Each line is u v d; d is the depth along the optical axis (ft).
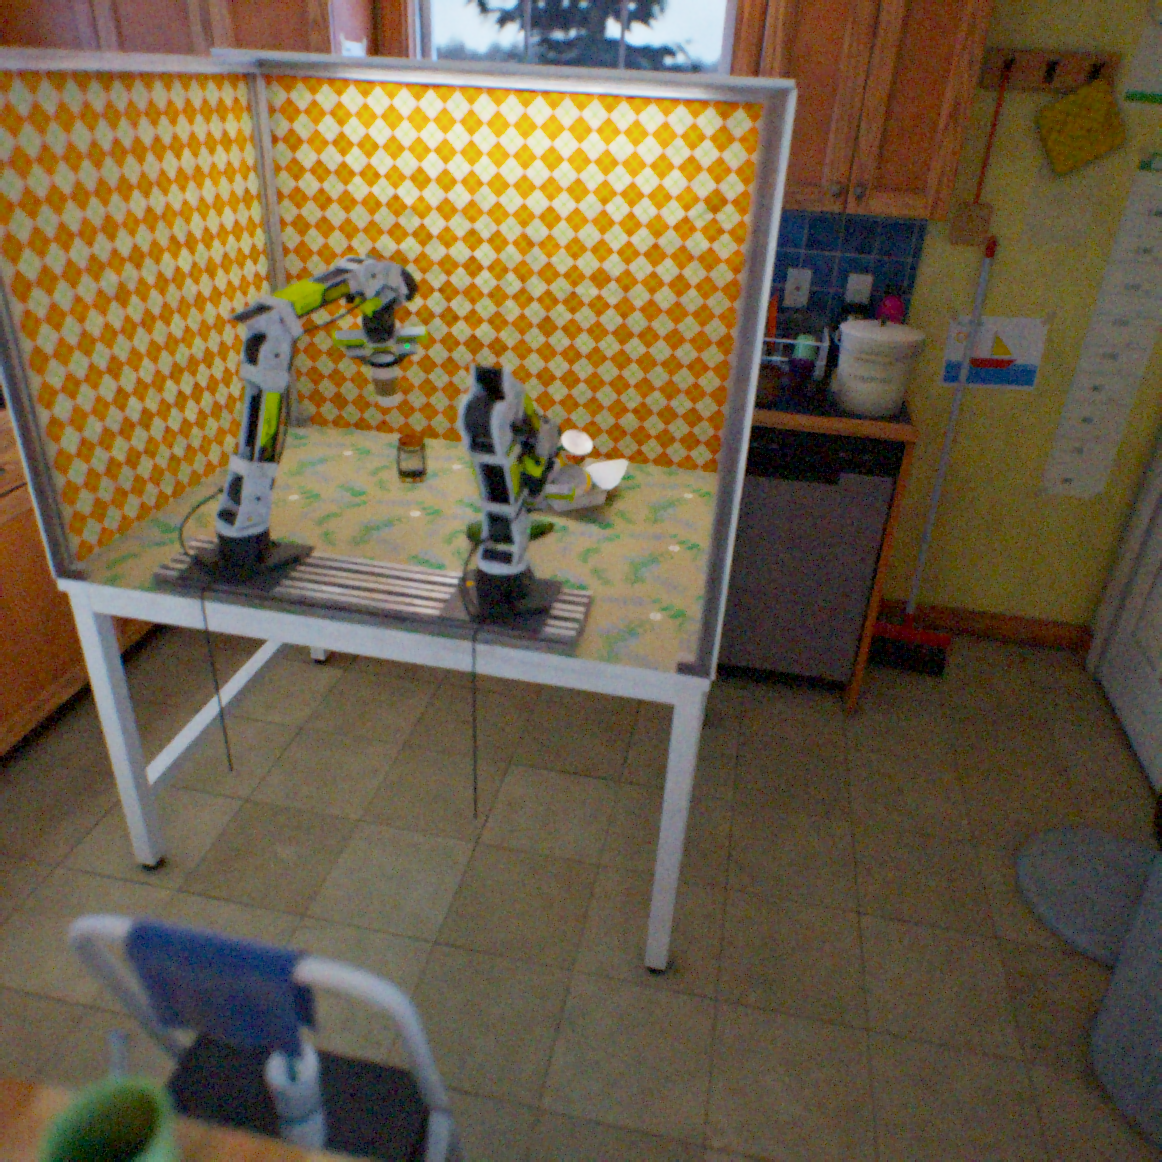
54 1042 5.783
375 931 6.636
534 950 6.558
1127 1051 5.624
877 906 7.061
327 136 7.233
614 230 7.128
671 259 7.143
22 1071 5.611
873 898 7.128
